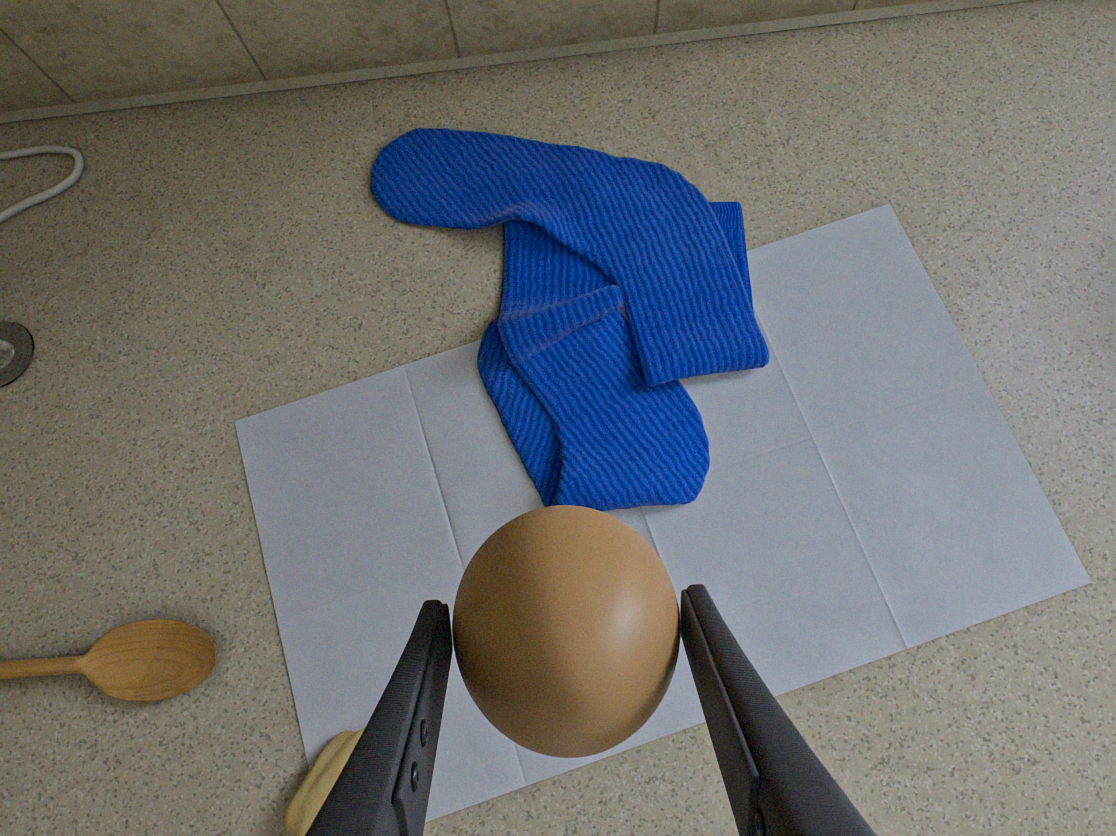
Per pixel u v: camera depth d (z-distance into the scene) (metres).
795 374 0.487
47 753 0.446
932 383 0.480
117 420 0.503
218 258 0.533
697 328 0.485
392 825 0.086
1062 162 0.520
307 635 0.456
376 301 0.518
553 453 0.475
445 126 0.555
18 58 0.523
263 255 0.532
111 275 0.534
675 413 0.478
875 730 0.426
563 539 0.121
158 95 0.569
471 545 0.466
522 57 0.565
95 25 0.502
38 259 0.541
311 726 0.442
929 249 0.507
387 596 0.460
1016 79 0.541
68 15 0.493
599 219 0.516
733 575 0.453
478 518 0.471
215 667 0.455
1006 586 0.444
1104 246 0.501
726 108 0.547
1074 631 0.436
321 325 0.515
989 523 0.454
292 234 0.536
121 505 0.486
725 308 0.490
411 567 0.465
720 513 0.464
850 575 0.450
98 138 0.568
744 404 0.483
